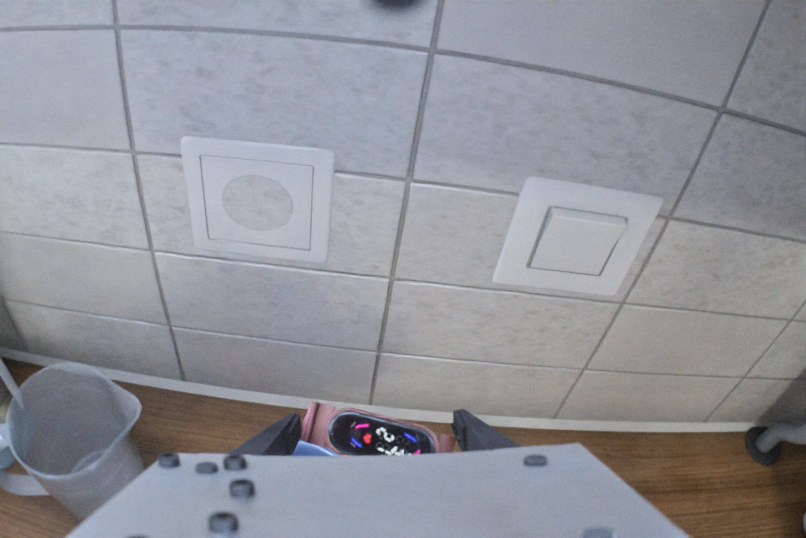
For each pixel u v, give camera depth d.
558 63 0.268
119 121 0.293
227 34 0.261
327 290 0.383
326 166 0.313
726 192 0.317
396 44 0.266
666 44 0.257
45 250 0.363
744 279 0.368
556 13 0.250
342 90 0.282
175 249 0.360
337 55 0.269
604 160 0.307
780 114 0.277
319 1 0.250
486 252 0.356
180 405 0.458
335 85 0.281
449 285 0.379
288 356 0.435
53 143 0.302
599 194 0.322
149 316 0.408
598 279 0.369
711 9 0.241
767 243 0.344
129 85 0.278
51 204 0.334
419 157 0.310
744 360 0.434
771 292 0.377
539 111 0.288
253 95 0.284
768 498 0.459
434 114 0.291
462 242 0.351
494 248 0.354
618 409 0.482
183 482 0.135
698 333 0.409
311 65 0.273
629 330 0.406
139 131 0.298
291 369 0.446
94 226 0.347
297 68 0.274
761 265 0.358
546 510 0.116
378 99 0.286
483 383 0.453
